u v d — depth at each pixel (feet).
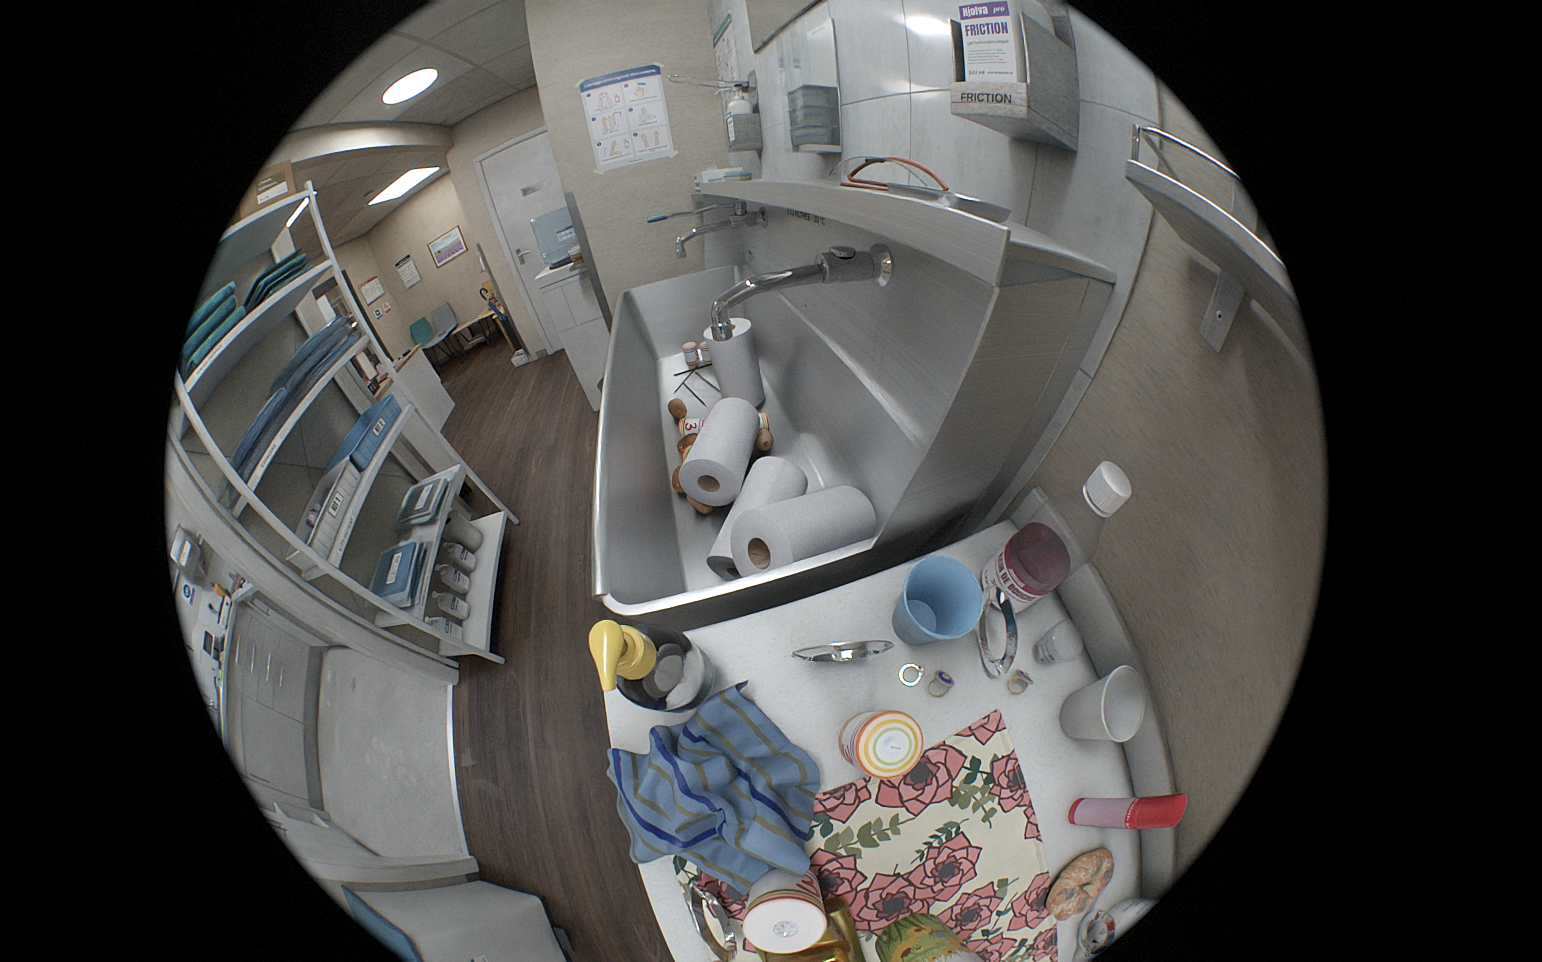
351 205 2.700
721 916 0.418
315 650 3.017
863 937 0.335
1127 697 0.471
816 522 1.521
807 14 0.607
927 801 0.601
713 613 1.290
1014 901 0.264
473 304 10.524
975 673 0.809
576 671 3.572
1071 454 0.802
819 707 0.831
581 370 5.919
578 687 3.443
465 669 3.516
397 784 2.070
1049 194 0.481
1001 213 0.485
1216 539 0.281
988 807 0.535
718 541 1.896
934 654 0.873
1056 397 0.745
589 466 5.781
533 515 5.201
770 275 1.175
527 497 5.480
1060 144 0.312
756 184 1.289
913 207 0.525
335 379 2.071
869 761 0.548
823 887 0.481
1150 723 0.377
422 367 6.860
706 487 2.209
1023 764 0.587
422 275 8.411
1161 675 0.412
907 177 0.986
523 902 1.262
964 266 0.481
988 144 0.551
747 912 0.316
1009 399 0.693
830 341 2.017
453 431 7.440
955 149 0.683
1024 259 0.396
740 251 3.251
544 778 2.682
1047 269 0.533
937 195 0.488
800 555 1.397
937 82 0.509
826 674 0.889
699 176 2.739
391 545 2.978
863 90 0.832
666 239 3.768
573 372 8.163
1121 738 0.378
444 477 3.467
